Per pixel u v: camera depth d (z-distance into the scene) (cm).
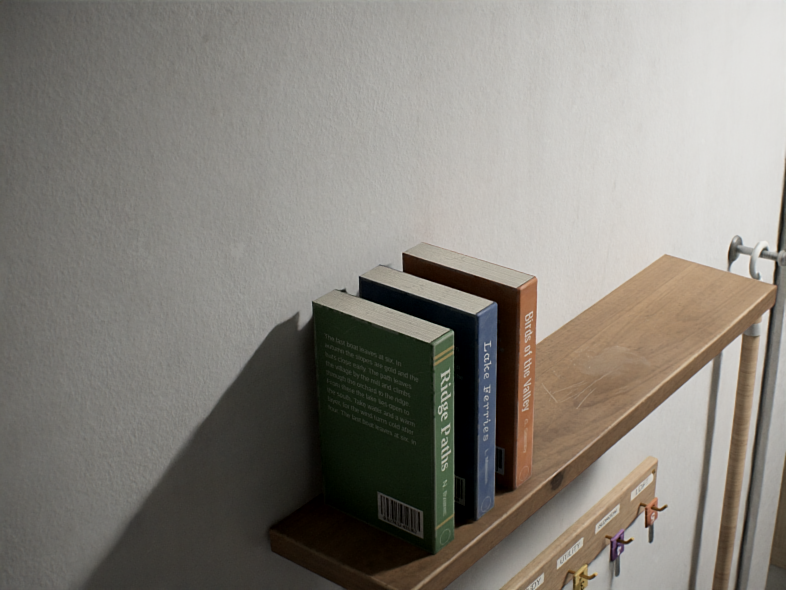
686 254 144.3
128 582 87.2
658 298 130.0
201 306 86.0
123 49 75.1
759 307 129.6
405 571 92.8
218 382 89.3
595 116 120.3
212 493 91.8
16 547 78.4
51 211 74.1
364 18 91.2
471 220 108.6
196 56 79.8
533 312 96.3
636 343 121.9
